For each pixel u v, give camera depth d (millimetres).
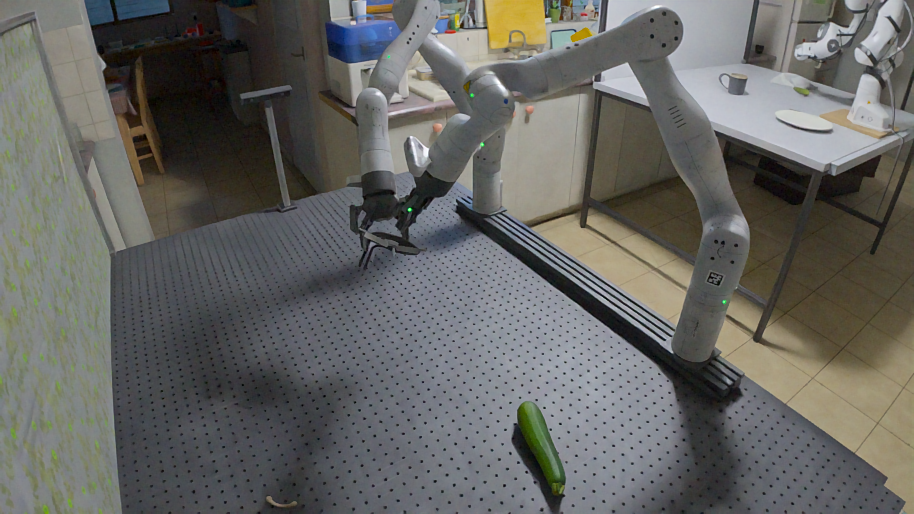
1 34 874
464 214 1730
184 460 903
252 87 4880
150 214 3400
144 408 1010
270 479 876
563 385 1071
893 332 2166
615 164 3231
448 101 2365
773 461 866
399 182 1971
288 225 1694
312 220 1720
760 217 3200
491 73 803
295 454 924
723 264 909
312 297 1348
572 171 3049
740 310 2381
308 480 876
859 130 2017
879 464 1562
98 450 811
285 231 1659
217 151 4438
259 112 5032
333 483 872
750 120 2099
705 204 943
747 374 2015
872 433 1684
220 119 5305
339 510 826
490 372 1105
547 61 790
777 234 3005
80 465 699
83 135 2096
